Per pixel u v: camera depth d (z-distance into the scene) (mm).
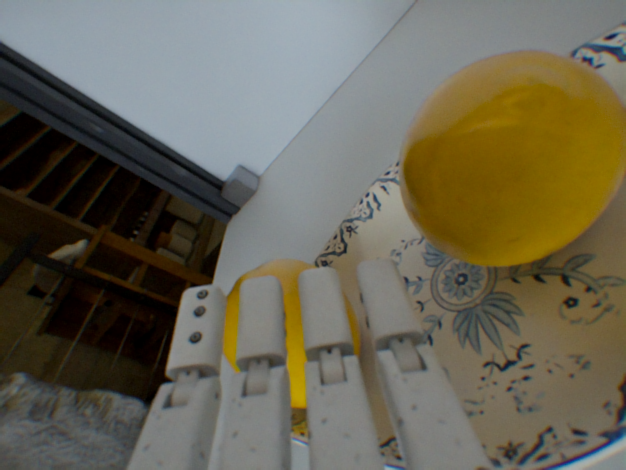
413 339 94
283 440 72
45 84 381
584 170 75
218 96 409
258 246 360
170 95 407
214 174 487
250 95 409
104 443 483
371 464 63
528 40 188
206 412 82
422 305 147
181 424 77
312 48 374
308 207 309
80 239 2813
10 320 2577
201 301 106
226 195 468
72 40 364
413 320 93
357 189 255
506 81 81
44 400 469
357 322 149
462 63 227
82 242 1697
